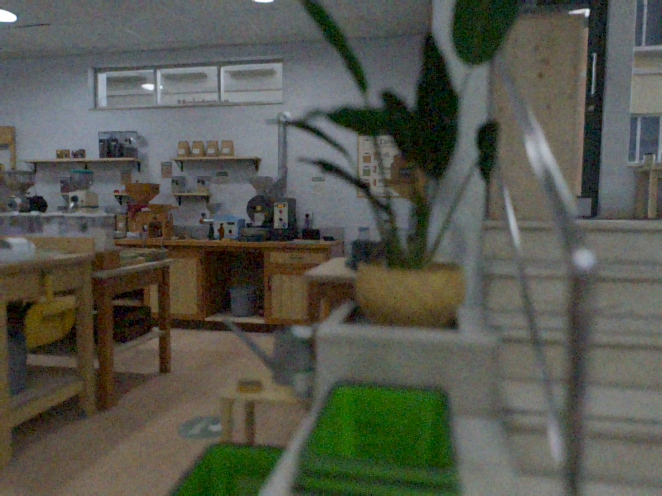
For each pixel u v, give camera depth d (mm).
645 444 1348
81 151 5247
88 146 5382
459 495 1104
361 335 1421
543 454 1402
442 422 1233
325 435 1208
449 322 1612
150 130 5230
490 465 1113
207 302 4605
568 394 892
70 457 2206
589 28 4451
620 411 1425
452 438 1072
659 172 4068
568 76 2327
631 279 1858
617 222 2081
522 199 2405
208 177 5084
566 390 896
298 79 4889
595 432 1371
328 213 4927
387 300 1523
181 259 4539
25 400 2275
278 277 4373
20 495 1910
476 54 1420
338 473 991
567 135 2346
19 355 2338
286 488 1014
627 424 1338
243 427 2528
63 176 5314
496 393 1364
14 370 2324
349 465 970
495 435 1264
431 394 1371
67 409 2738
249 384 1768
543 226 2137
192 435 2432
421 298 1498
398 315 1530
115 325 3025
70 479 2026
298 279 4339
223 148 4941
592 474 1380
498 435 1265
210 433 2455
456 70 1799
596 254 2123
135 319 3321
